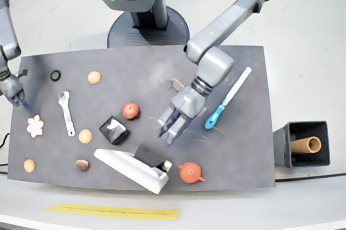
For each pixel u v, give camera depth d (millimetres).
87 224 542
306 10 1873
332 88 1712
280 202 801
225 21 647
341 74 1734
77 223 541
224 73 591
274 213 643
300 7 1881
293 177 1587
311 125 1346
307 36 1817
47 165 927
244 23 1861
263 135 916
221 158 905
